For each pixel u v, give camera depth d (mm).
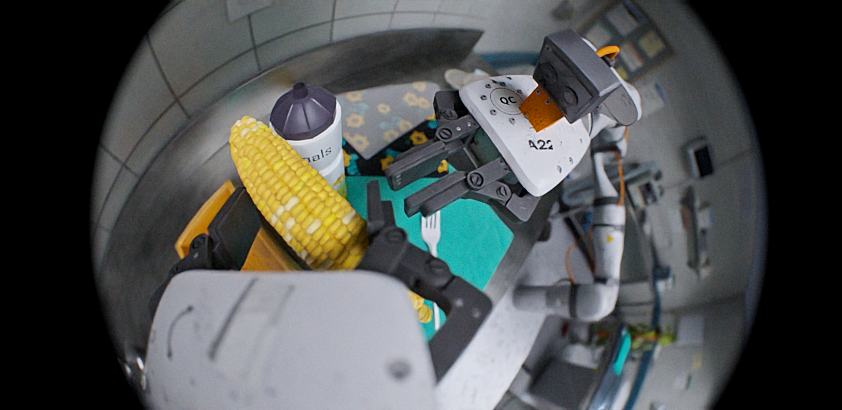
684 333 814
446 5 330
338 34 257
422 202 113
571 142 123
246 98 212
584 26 756
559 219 1963
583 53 57
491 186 125
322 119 120
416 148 123
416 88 416
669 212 1046
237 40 117
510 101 120
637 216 1200
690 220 833
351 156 330
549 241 1806
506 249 407
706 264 646
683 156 703
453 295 71
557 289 472
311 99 110
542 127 114
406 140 380
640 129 970
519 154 117
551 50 65
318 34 226
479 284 363
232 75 160
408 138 383
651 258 1303
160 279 127
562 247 1877
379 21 286
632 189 1111
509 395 1094
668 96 575
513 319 599
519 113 119
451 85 473
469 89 122
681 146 684
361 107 359
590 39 806
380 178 343
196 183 203
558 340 1583
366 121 357
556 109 101
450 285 75
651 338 762
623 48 647
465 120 124
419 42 414
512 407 949
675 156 781
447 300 71
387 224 93
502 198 124
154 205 125
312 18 185
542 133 119
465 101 123
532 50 1041
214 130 194
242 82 185
